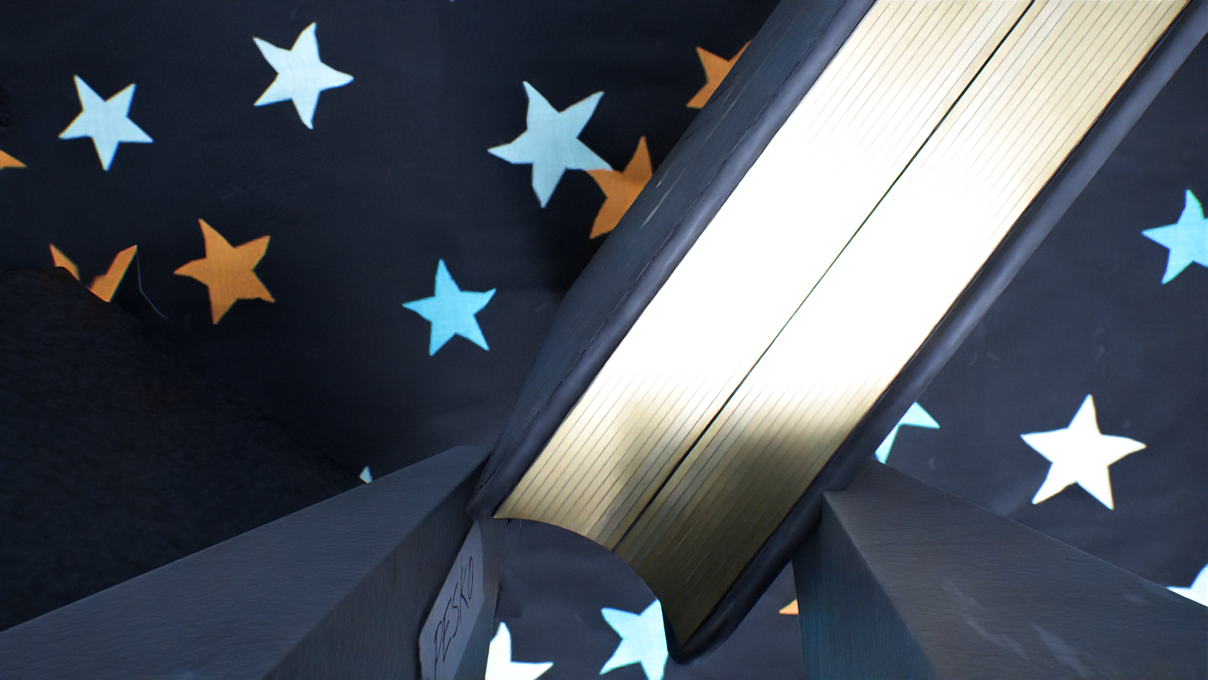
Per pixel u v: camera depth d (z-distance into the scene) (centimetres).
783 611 31.1
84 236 29.4
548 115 29.1
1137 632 5.7
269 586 7.0
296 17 28.7
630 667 31.3
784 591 31.0
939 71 9.2
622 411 9.6
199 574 7.3
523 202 29.5
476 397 30.1
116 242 29.5
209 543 21.8
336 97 29.0
